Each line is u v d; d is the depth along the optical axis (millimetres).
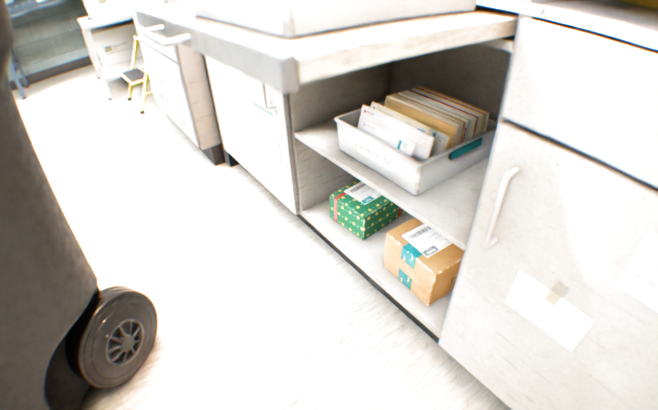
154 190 1520
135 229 1319
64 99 2649
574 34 336
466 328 696
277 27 306
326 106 1022
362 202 1054
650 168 324
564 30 344
